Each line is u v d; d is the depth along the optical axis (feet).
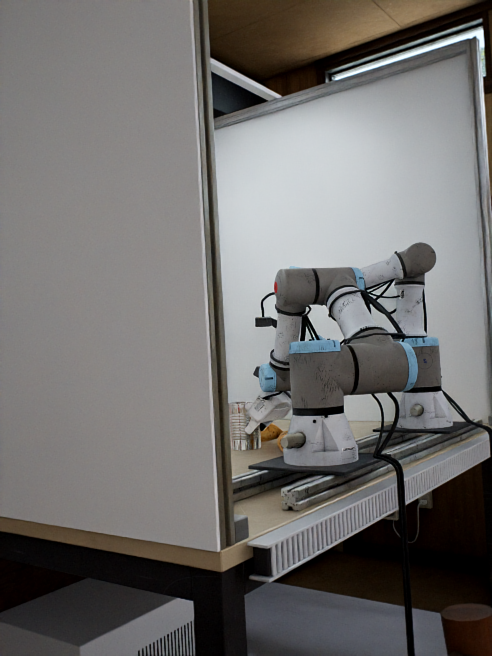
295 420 3.669
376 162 6.614
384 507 3.469
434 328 6.272
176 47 2.587
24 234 3.144
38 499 3.086
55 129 3.012
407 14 9.587
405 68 6.352
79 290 2.918
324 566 10.087
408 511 10.083
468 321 6.087
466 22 9.529
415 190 6.379
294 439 3.518
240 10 9.230
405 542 3.449
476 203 5.951
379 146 6.595
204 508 2.508
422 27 9.870
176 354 2.589
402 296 5.429
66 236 2.968
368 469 3.661
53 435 3.022
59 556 3.079
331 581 9.416
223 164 7.729
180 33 2.575
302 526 2.816
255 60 10.825
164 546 2.654
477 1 9.326
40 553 3.160
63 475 2.982
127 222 2.745
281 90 11.438
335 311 4.193
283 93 11.414
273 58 10.787
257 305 7.452
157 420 2.648
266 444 5.347
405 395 5.027
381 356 3.712
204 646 2.577
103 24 2.827
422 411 4.886
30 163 3.117
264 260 7.396
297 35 10.047
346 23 9.757
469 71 5.982
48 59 3.040
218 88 10.506
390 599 8.628
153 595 4.382
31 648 3.892
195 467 2.534
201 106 2.566
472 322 6.066
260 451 4.981
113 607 4.206
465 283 6.103
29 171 3.122
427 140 6.310
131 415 2.733
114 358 2.791
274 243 7.319
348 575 9.628
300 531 2.766
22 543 3.241
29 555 3.209
